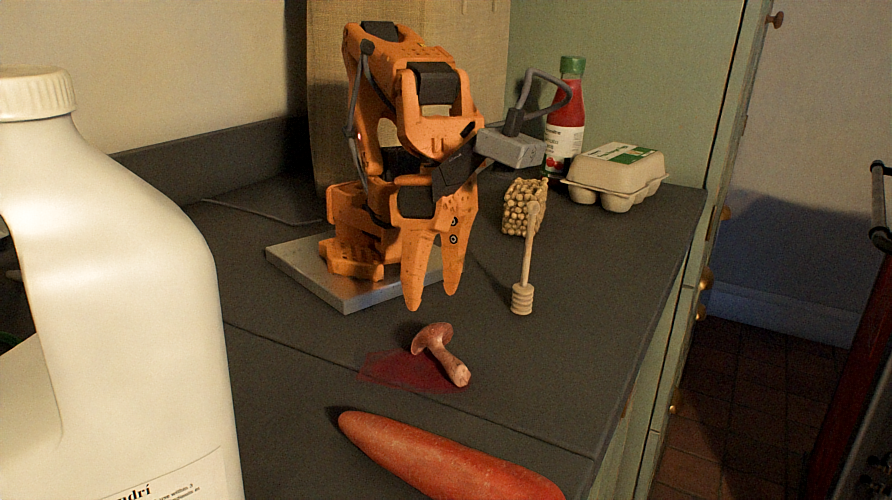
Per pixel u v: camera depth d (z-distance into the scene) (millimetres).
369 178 539
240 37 837
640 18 935
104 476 237
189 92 783
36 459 221
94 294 212
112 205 220
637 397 1166
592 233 765
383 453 359
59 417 228
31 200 205
